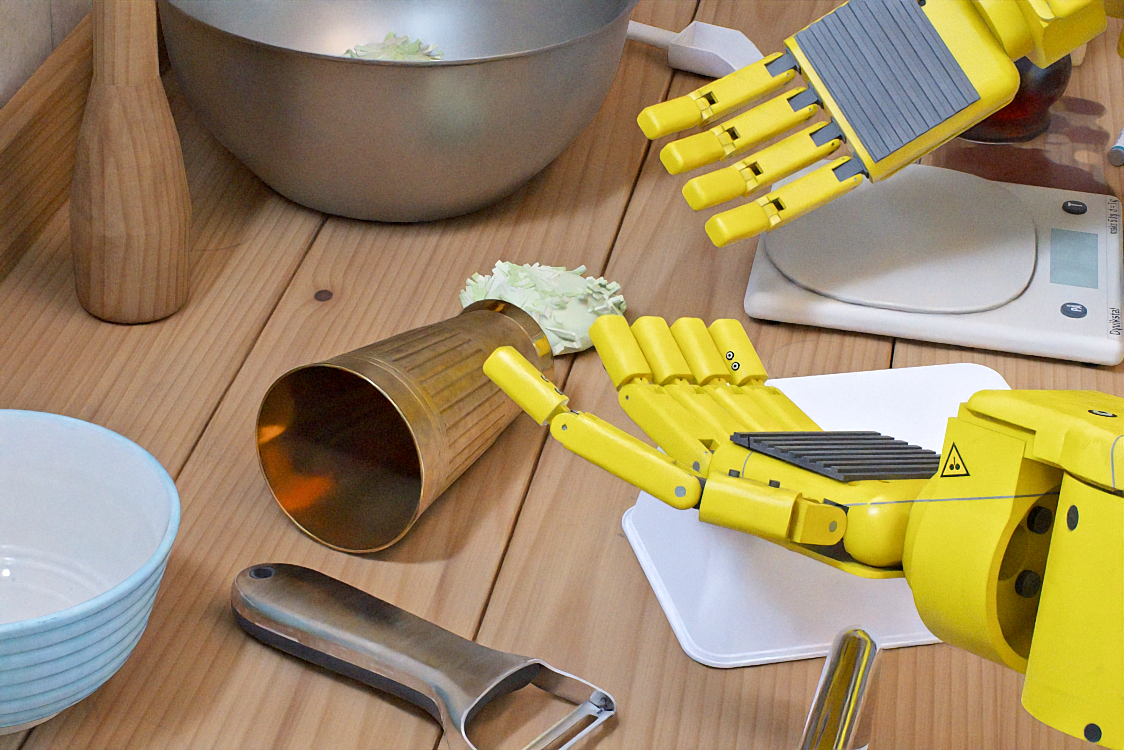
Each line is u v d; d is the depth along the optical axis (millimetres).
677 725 992
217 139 1418
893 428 1057
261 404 1074
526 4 1448
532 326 1153
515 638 1035
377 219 1329
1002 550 825
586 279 1246
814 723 897
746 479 864
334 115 1252
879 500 861
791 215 1192
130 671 1002
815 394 1077
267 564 1033
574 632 1041
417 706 994
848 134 1200
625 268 1314
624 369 959
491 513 1112
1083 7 1156
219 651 1017
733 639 1023
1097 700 788
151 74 1187
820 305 1255
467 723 958
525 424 1177
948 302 1253
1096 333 1243
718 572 1018
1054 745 995
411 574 1070
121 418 1162
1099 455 783
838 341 1261
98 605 912
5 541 1027
